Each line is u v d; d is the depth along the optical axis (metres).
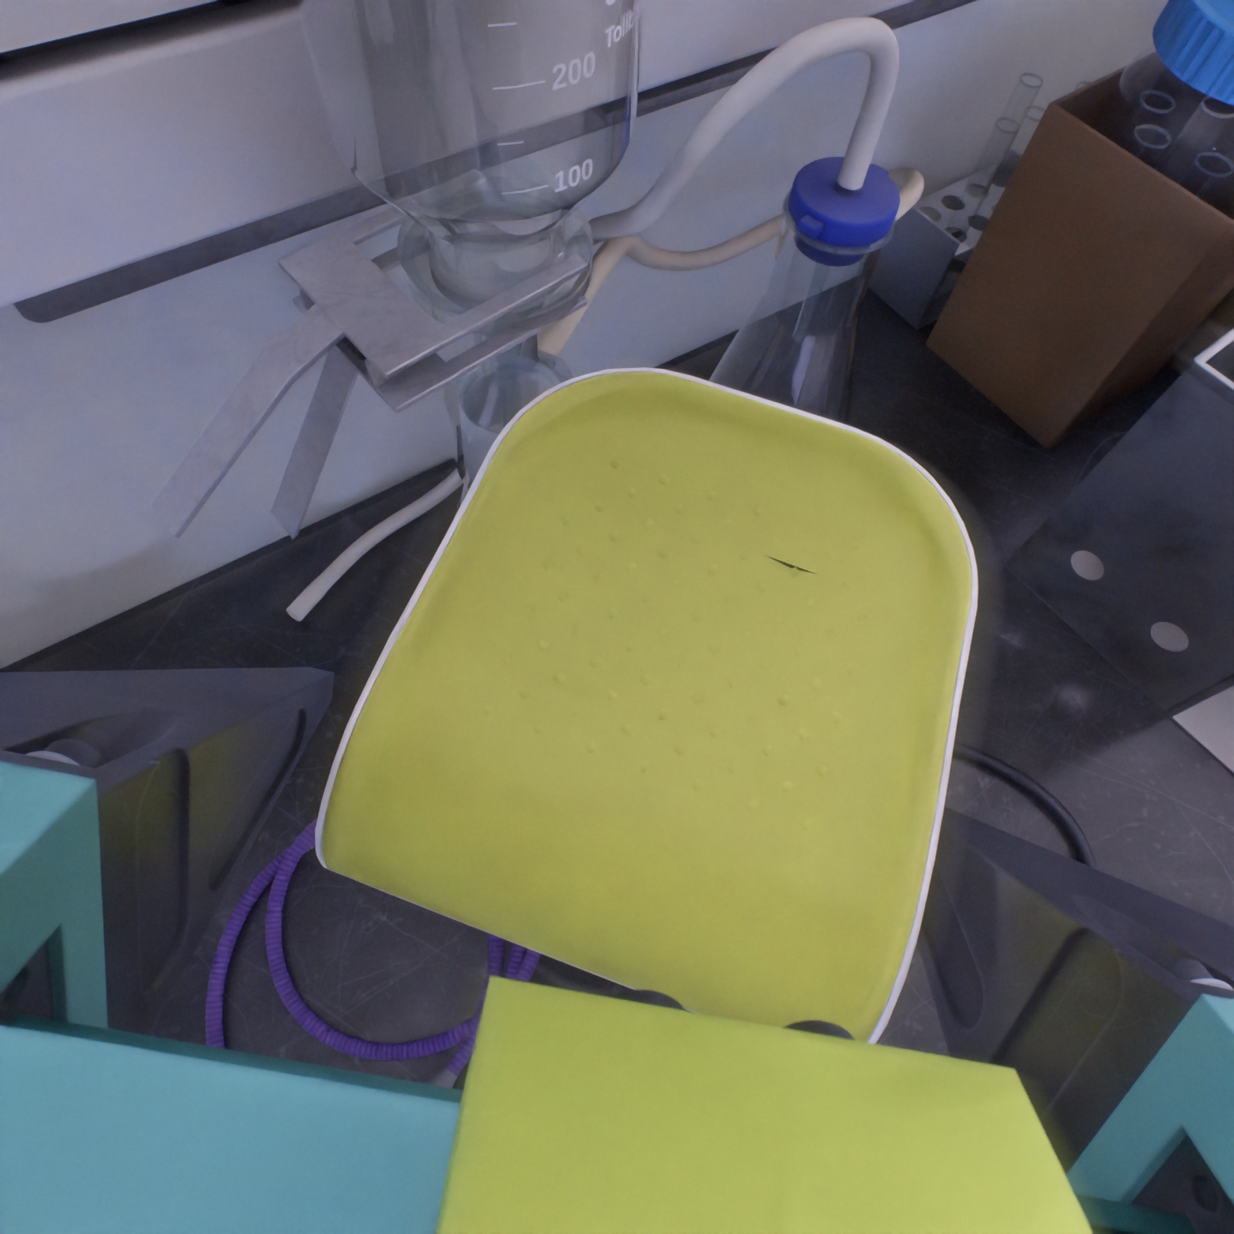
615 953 0.112
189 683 0.100
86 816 0.060
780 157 0.512
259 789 0.103
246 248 0.278
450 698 0.115
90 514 0.431
